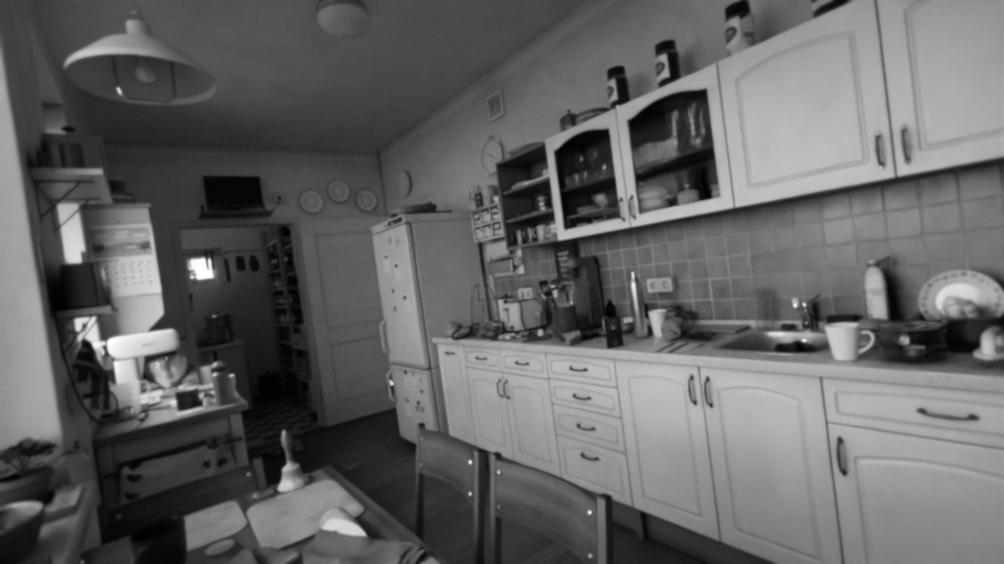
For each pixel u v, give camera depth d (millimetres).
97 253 2693
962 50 1305
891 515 1337
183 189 4037
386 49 2902
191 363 3635
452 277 3532
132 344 2479
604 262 2795
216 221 4164
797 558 1557
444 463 1400
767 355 1608
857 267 1809
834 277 1873
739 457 1674
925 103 1378
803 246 1947
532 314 3041
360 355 4755
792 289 2000
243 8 2312
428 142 4250
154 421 1958
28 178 1365
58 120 2506
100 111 3221
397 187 4851
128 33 1441
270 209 4433
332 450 3859
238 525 1116
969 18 1287
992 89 1269
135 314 2784
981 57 1278
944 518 1245
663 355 1850
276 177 4482
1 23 1319
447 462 1389
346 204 4864
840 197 1826
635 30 2452
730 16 1898
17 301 1273
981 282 1473
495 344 2750
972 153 1313
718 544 1842
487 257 3584
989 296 1458
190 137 3922
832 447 1435
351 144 4693
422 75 3338
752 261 2117
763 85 1716
